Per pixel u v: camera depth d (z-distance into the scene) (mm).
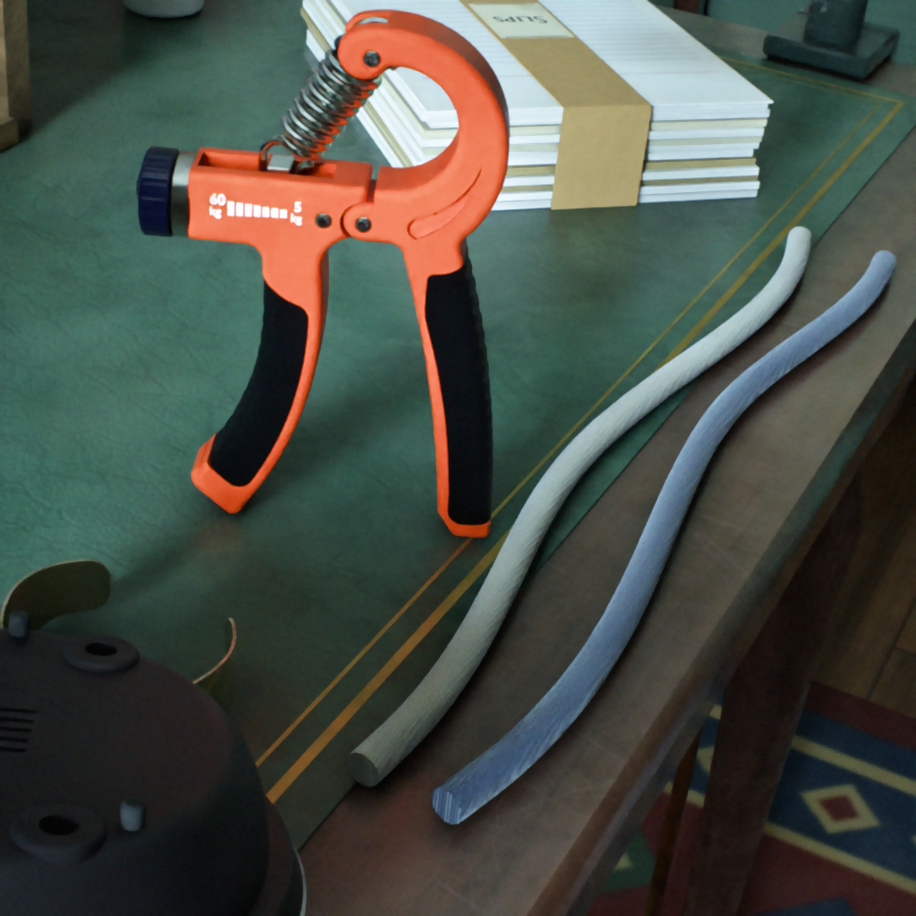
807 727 1575
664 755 428
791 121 819
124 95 772
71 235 641
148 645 437
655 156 707
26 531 476
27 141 716
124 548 473
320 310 452
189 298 605
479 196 430
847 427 570
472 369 459
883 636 1714
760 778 1093
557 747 419
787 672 1037
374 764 394
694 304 636
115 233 646
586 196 702
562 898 381
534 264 654
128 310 593
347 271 635
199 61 819
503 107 423
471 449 473
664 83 713
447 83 413
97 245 636
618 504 516
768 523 514
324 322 466
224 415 539
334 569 473
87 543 473
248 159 443
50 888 269
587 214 700
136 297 602
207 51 832
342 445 529
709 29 937
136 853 280
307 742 411
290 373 462
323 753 408
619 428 540
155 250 636
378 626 453
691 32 930
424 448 532
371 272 636
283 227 438
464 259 444
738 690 1063
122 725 319
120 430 526
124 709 325
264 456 478
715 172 717
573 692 422
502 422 550
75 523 481
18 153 704
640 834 1437
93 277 613
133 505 491
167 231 440
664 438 552
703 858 1152
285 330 455
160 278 617
